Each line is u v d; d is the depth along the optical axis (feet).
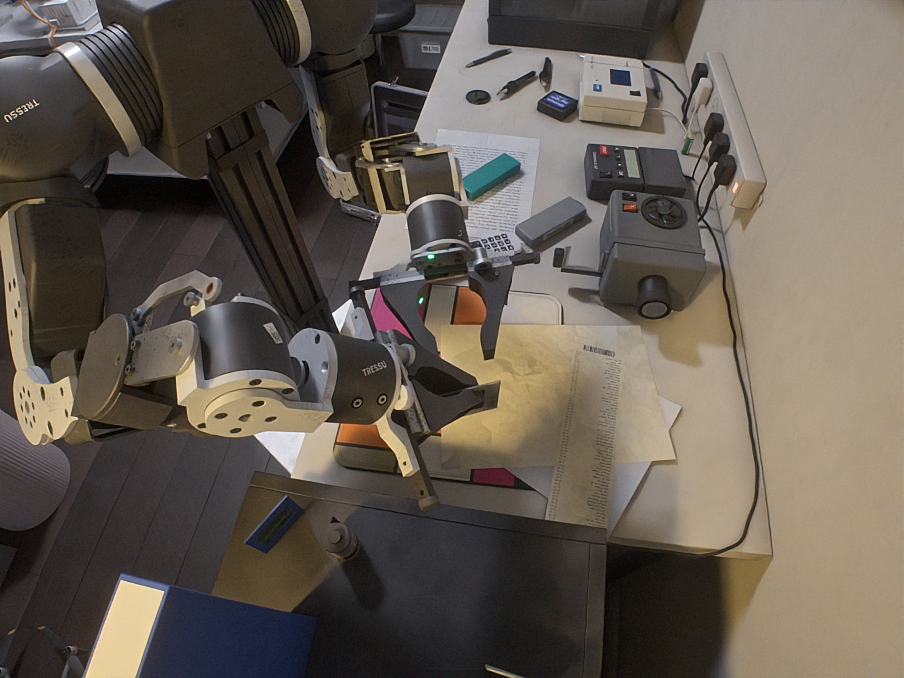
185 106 1.302
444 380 1.274
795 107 2.021
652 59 3.809
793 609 1.609
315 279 2.299
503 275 1.451
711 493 1.935
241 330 0.802
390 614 1.312
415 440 1.051
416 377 1.237
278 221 1.924
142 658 0.588
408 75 8.391
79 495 4.441
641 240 2.219
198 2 1.161
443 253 1.442
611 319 2.402
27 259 1.069
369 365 0.979
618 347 2.308
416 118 6.213
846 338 1.561
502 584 1.354
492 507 1.920
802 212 1.917
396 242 2.686
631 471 1.982
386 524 1.445
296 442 3.130
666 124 3.300
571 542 1.413
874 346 1.416
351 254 6.081
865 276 1.492
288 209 1.930
